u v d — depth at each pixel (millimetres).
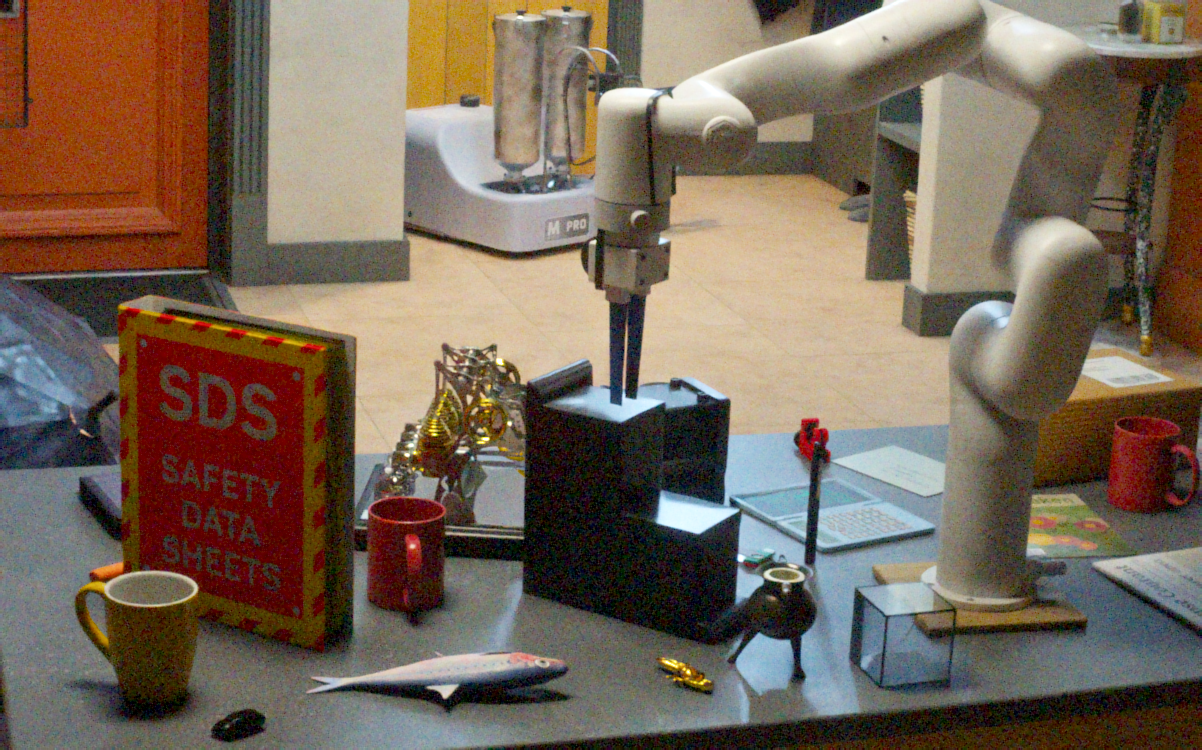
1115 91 2353
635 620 2438
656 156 2298
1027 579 2515
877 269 7210
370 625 2405
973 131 6499
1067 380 2363
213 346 2313
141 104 6806
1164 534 2763
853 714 2245
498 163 7305
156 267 6939
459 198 7374
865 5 7705
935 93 6471
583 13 7354
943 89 6439
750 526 2739
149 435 2380
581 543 2454
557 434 2439
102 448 3880
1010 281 2391
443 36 8244
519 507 2670
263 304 6647
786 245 7615
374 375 6021
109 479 2712
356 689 2250
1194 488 2804
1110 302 6749
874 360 6350
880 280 7217
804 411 5875
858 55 2307
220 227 6936
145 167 6860
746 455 2992
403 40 6789
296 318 6518
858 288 7108
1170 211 6708
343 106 6793
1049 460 2906
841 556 2655
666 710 2236
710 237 7678
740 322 6670
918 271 6634
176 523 2388
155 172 6873
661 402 2458
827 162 8600
